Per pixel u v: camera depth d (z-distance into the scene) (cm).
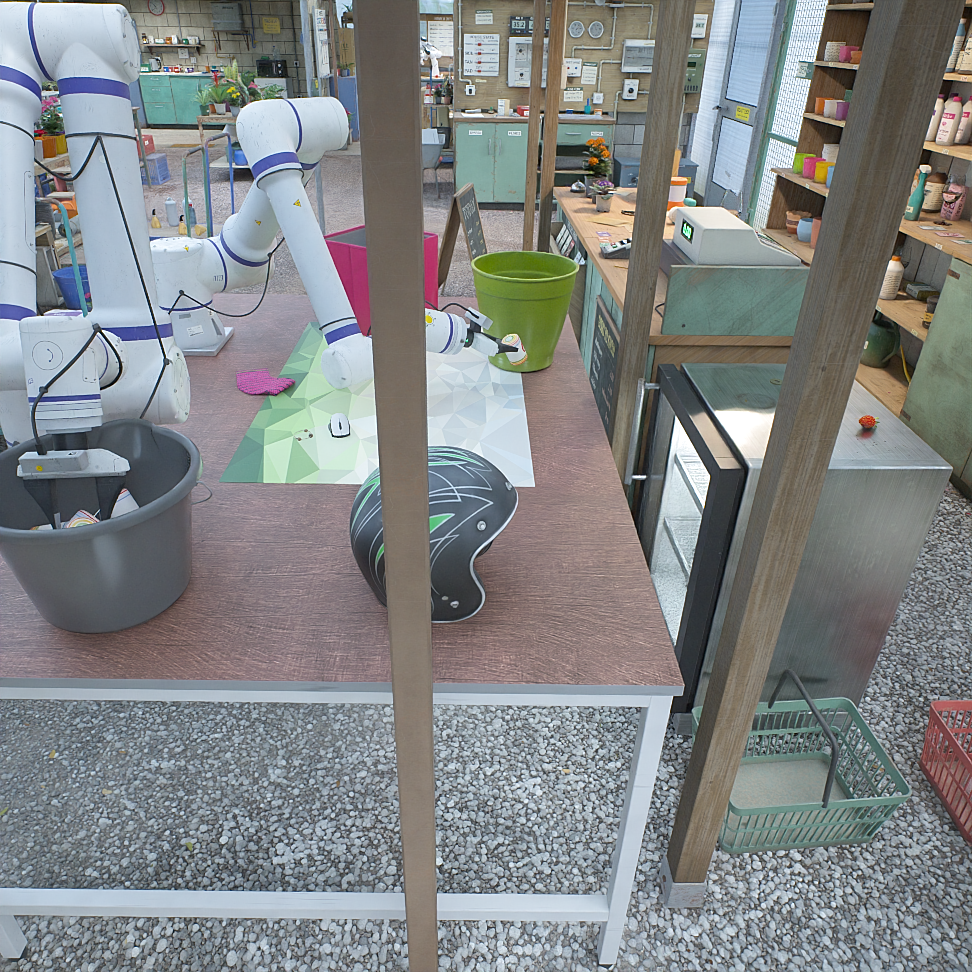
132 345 142.5
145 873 175.8
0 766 199.7
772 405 191.8
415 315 70.7
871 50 87.4
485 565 139.3
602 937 155.0
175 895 149.5
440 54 1344.3
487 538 116.6
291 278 585.0
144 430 133.3
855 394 198.6
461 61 781.4
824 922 168.3
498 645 121.4
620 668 117.5
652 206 196.6
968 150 348.8
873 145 88.5
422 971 132.2
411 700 97.2
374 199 65.3
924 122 87.4
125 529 110.0
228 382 207.7
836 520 172.5
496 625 125.4
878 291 97.7
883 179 90.5
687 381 208.0
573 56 781.4
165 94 1336.6
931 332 341.3
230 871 176.6
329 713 217.1
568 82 793.8
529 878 175.9
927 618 257.4
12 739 207.5
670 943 164.4
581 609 129.2
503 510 118.5
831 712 206.1
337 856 180.1
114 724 212.9
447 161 1082.5
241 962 159.5
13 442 146.0
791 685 199.9
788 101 603.9
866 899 173.4
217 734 210.1
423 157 833.9
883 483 167.6
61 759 202.5
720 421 183.6
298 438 178.7
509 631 124.2
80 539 105.0
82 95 131.4
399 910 147.9
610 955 156.7
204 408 193.6
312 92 573.1
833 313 99.1
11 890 149.7
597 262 292.2
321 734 210.7
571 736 211.3
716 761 145.2
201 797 193.3
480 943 163.4
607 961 157.9
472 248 496.2
